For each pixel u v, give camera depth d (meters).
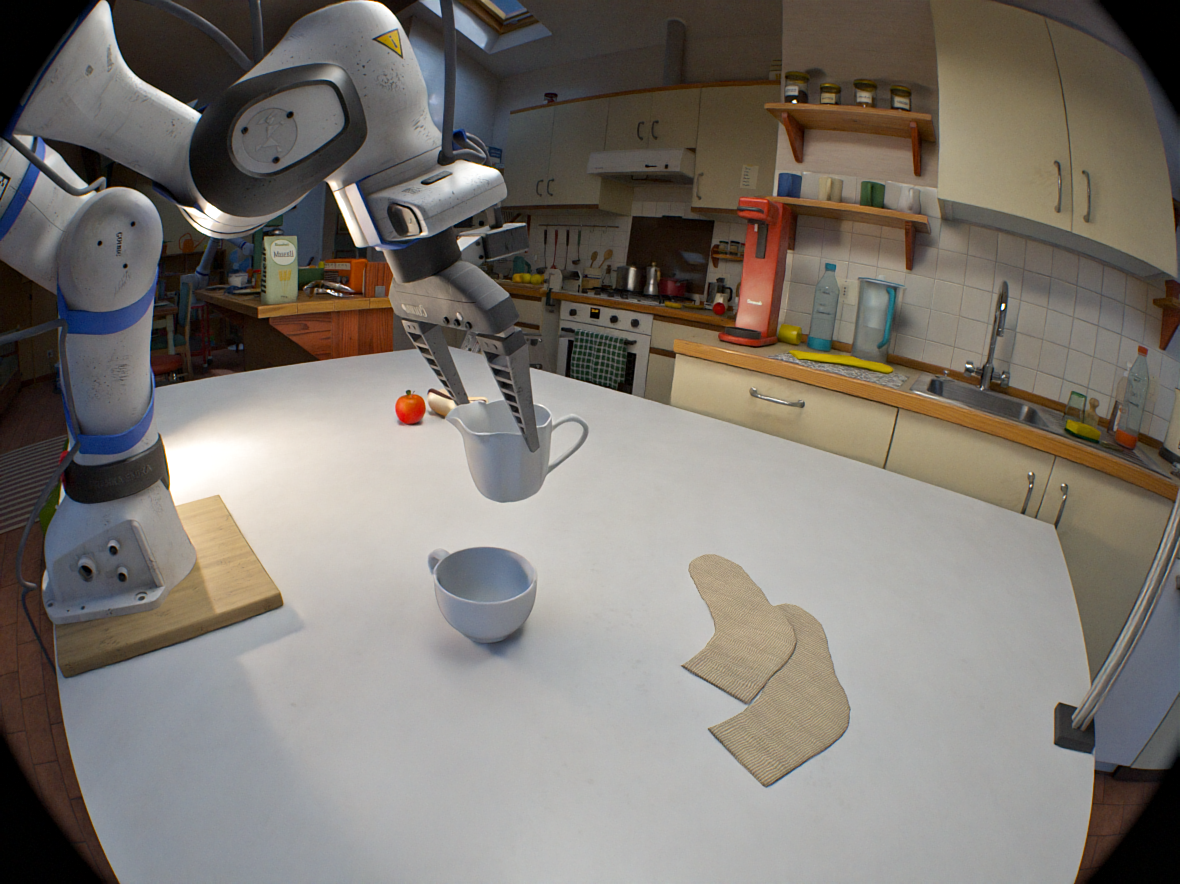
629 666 0.440
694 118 2.385
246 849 0.199
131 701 0.268
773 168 2.207
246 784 0.249
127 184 3.711
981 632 0.477
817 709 0.385
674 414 1.246
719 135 2.329
